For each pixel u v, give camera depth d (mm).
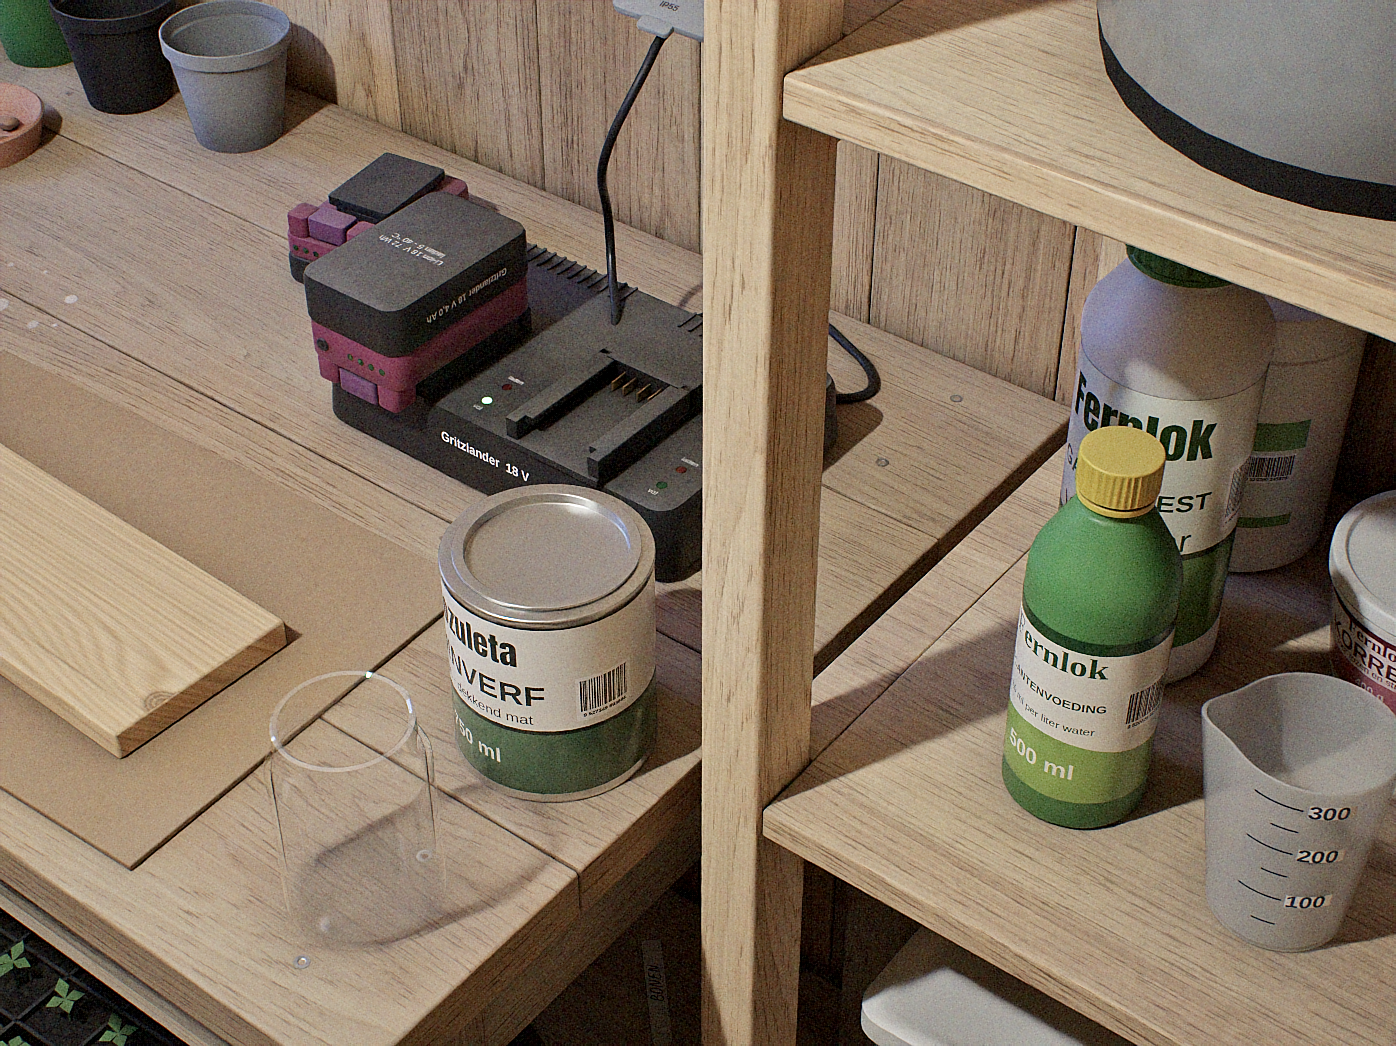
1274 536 1146
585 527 1041
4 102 1581
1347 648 1065
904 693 1089
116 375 1335
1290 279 699
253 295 1404
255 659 1123
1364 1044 923
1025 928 972
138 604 1137
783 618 967
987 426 1296
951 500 1241
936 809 1028
